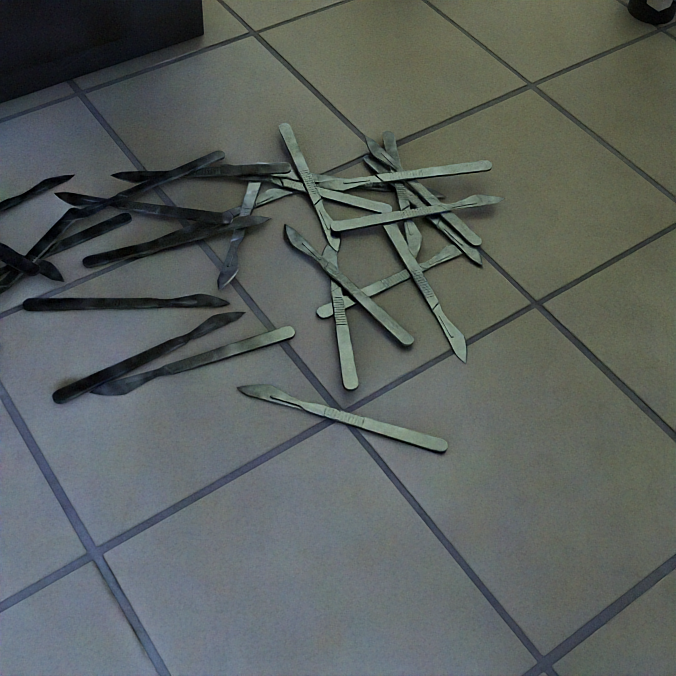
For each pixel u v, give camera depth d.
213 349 0.658
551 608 0.553
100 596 0.540
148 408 0.624
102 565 0.554
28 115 0.803
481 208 0.766
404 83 0.864
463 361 0.664
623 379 0.663
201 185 0.762
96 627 0.529
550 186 0.788
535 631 0.544
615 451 0.625
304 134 0.810
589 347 0.680
